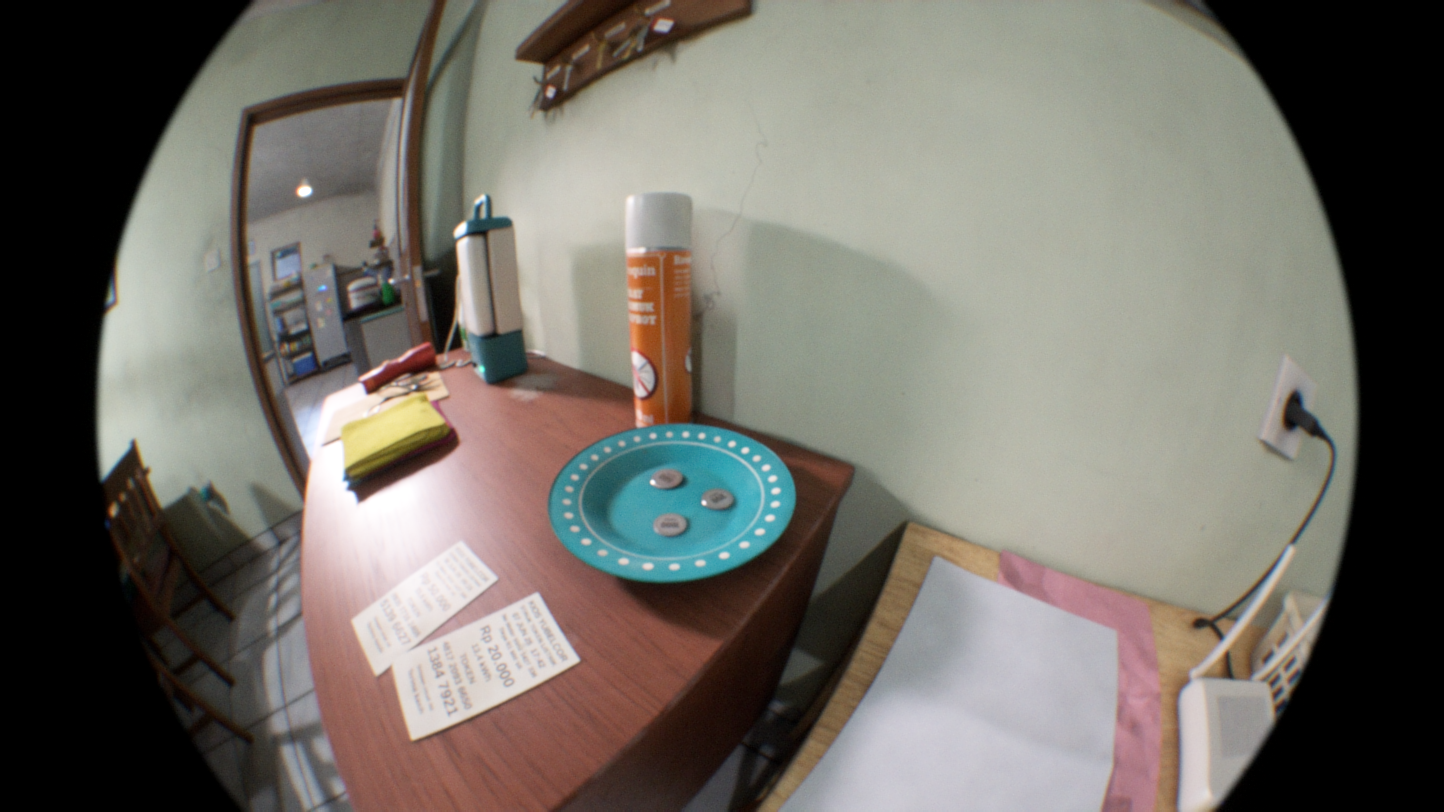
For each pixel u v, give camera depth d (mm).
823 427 357
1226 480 94
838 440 352
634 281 315
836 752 135
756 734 638
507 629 160
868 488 349
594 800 114
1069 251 168
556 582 199
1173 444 141
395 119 1511
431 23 325
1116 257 143
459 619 157
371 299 1953
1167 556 149
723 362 402
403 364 522
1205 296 90
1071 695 119
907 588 245
